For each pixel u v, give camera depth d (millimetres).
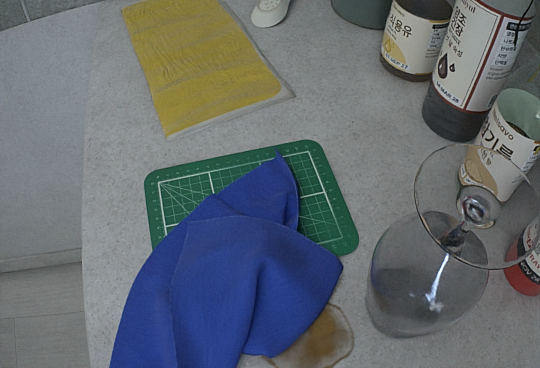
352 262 369
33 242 1133
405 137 452
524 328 325
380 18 544
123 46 543
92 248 372
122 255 370
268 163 423
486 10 312
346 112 472
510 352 313
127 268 362
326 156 436
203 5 587
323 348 324
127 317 335
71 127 823
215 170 421
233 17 567
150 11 583
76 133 840
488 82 368
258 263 322
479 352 316
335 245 376
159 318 325
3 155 825
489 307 340
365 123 463
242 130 455
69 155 887
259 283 335
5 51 625
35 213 1024
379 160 434
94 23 646
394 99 486
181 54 522
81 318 1159
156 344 321
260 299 333
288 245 353
